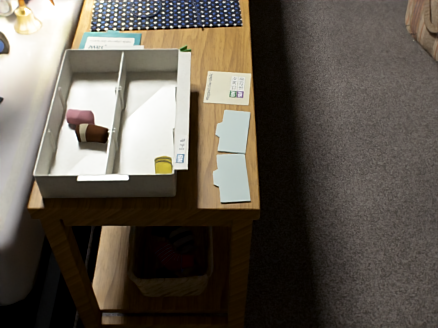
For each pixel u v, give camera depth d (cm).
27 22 161.9
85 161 110.1
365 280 177.1
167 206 103.7
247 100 122.5
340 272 178.9
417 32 252.6
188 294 145.6
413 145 215.3
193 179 108.0
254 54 250.3
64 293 140.0
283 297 173.0
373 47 254.5
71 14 172.4
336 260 181.8
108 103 121.0
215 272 151.3
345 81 239.1
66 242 112.6
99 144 113.1
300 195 198.9
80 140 111.8
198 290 144.3
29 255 131.5
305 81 238.8
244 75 127.9
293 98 231.8
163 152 111.9
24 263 127.7
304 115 225.3
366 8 274.5
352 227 190.2
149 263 152.1
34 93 147.0
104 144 113.1
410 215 193.8
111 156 107.0
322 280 177.0
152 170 108.8
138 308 144.2
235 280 124.6
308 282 176.5
